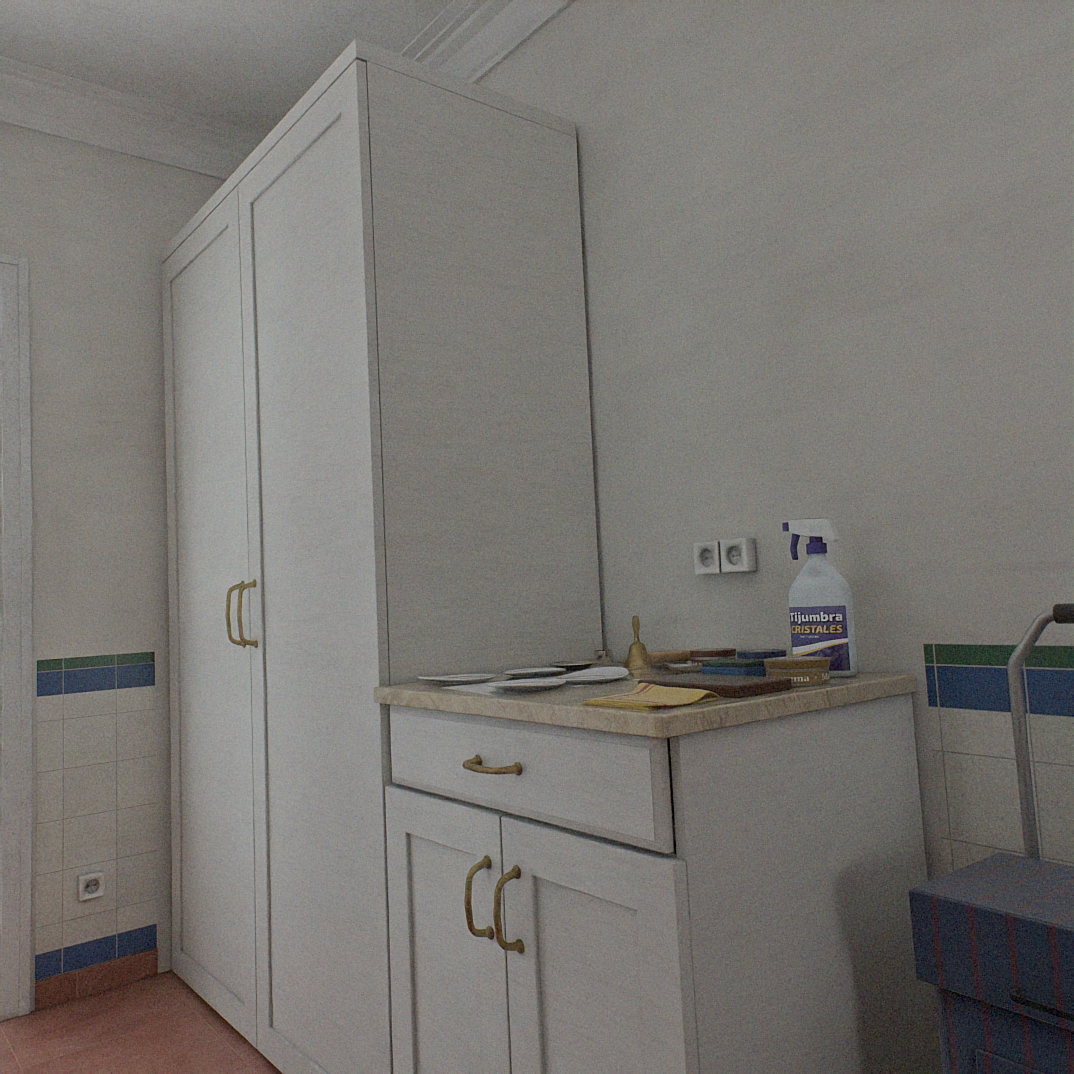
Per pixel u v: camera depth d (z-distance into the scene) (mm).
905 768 1499
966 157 1484
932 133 1529
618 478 2113
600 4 2178
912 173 1555
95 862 2670
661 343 2009
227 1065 2175
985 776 1449
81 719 2677
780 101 1769
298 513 2087
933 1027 1478
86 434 2753
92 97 2757
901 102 1573
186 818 2681
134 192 2904
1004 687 1426
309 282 2048
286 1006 2105
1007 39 1438
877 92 1609
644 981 1199
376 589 1780
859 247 1631
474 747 1511
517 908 1415
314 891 1999
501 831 1455
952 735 1490
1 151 2686
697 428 1924
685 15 1965
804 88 1726
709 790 1209
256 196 2278
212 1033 2342
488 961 1474
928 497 1525
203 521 2595
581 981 1308
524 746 1405
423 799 1636
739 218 1843
